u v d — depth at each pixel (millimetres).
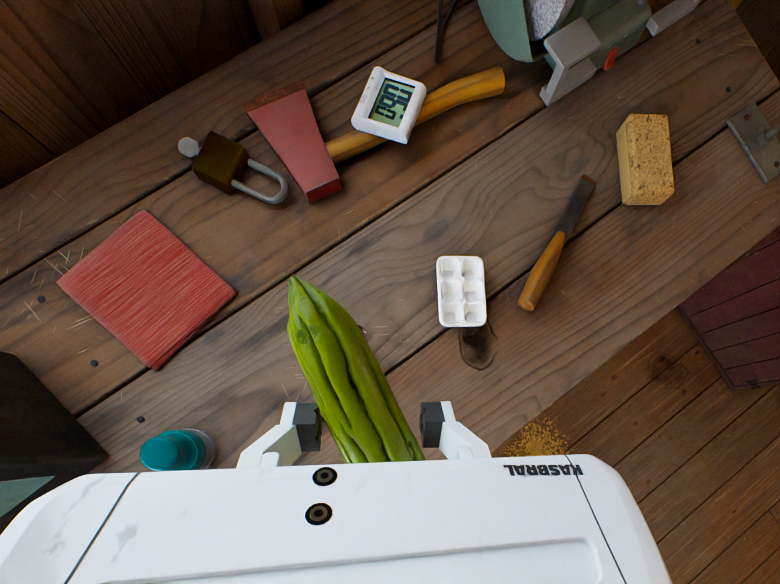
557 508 129
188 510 110
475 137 531
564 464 145
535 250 540
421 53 522
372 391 157
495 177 534
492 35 485
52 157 532
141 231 460
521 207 538
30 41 428
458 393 522
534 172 542
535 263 542
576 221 537
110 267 453
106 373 461
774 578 1614
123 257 456
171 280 466
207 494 114
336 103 504
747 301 1300
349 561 107
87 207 461
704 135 581
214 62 560
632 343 1537
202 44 533
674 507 1553
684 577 1555
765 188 595
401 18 518
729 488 1590
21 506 412
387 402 165
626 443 1527
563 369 544
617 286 557
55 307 455
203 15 506
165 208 473
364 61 511
